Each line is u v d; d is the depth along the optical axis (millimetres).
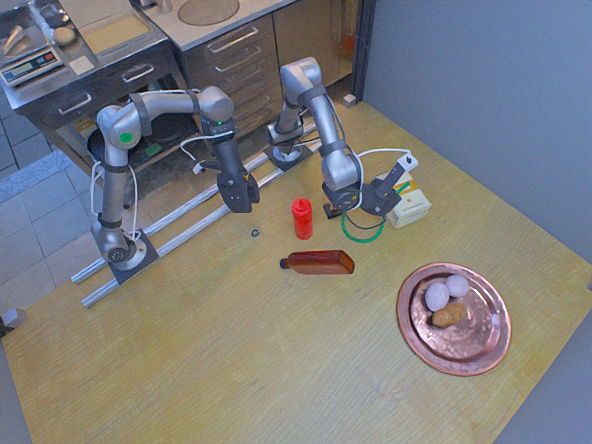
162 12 1544
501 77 765
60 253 1863
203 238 961
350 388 742
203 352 795
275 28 1665
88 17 1457
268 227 972
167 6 1524
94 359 795
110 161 658
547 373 726
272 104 2060
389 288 860
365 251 918
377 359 771
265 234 960
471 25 747
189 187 2073
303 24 1765
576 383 607
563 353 740
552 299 825
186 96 675
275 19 1622
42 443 704
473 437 681
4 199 2087
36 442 705
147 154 1881
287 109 789
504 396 718
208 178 2104
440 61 872
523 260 884
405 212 894
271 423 712
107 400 747
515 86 751
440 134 1032
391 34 947
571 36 606
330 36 1962
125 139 617
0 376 747
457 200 993
